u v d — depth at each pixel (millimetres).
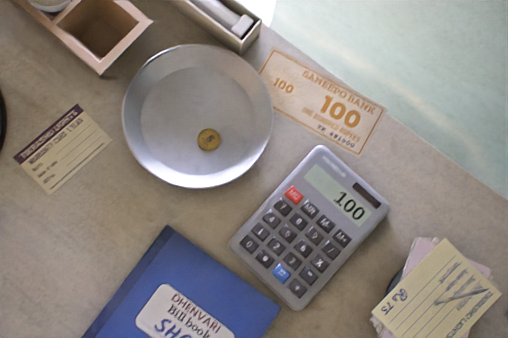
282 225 766
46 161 781
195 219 777
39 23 780
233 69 808
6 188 772
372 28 1217
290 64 826
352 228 767
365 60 1318
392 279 768
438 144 1400
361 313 764
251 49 828
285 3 1340
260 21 795
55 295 749
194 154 790
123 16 797
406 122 1411
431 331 728
